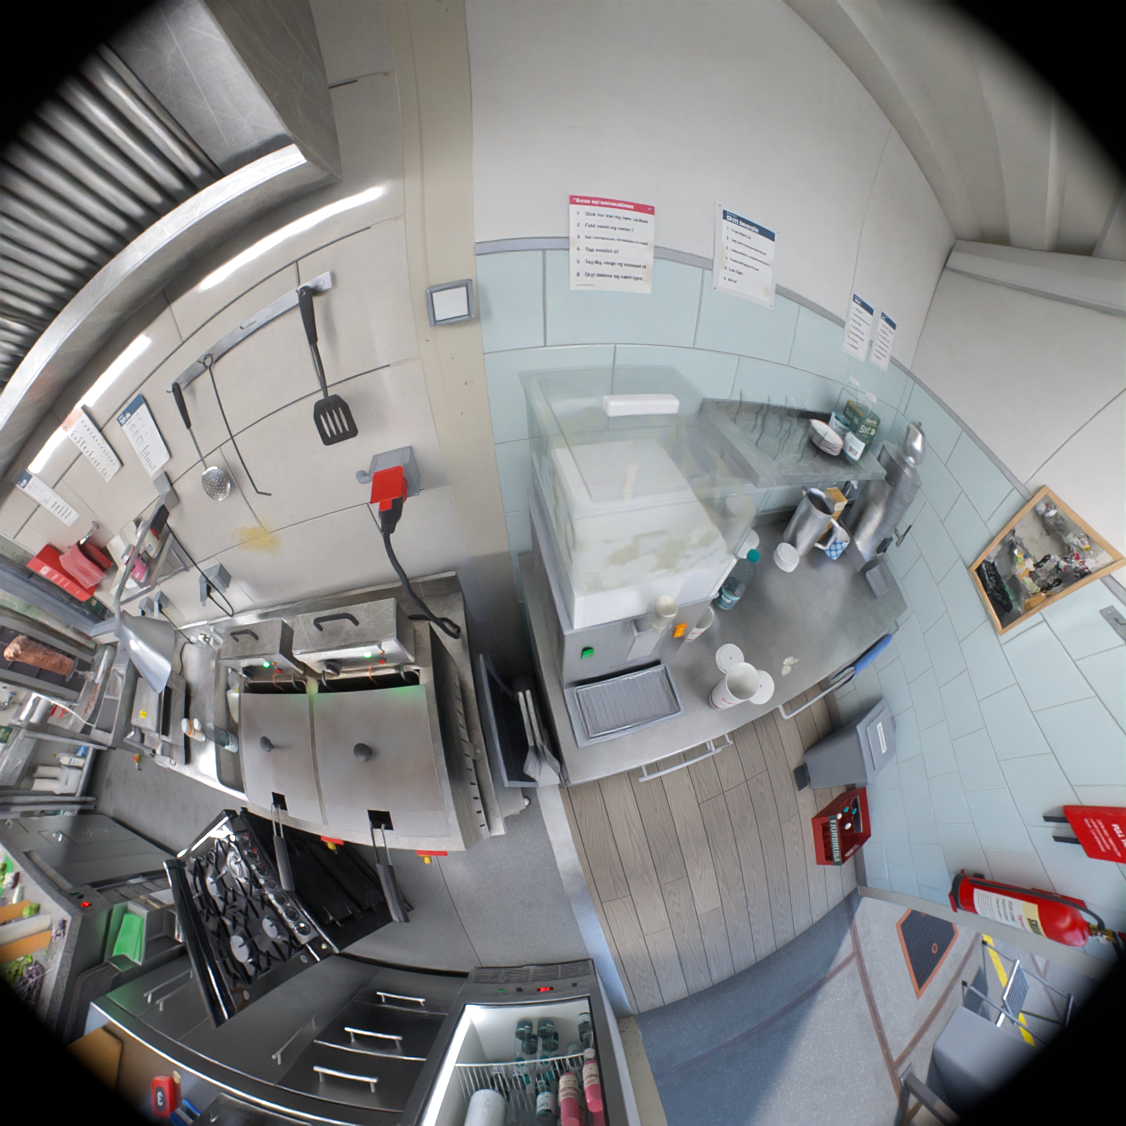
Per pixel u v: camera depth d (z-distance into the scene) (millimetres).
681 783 1364
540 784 1388
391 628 534
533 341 530
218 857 282
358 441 590
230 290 192
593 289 459
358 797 437
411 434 618
